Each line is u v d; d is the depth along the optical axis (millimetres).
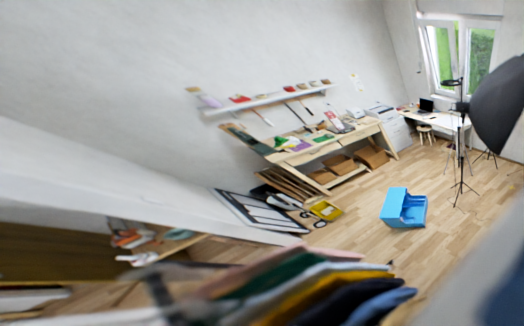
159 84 1340
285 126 2064
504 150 2984
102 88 1199
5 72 986
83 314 1540
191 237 1338
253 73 1646
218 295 476
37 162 864
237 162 1942
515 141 2707
